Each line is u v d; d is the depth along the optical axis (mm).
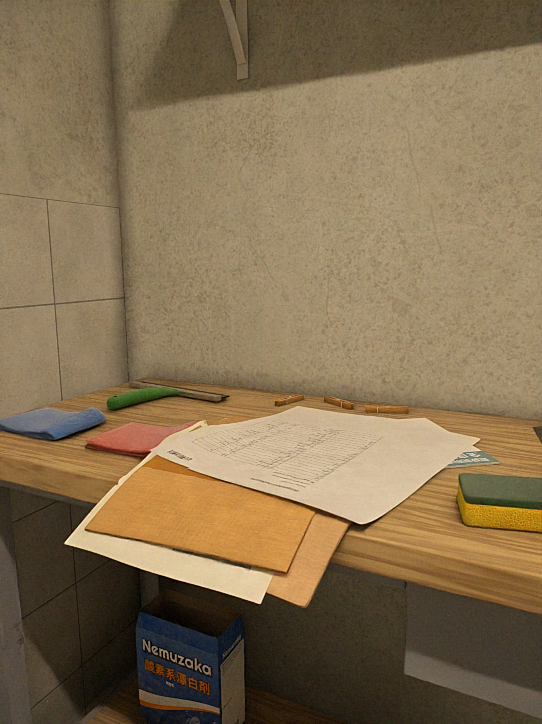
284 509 565
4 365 996
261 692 1160
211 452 725
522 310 892
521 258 881
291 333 1085
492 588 479
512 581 470
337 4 947
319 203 1018
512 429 854
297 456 716
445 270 936
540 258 869
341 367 1049
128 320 1268
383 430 819
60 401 1117
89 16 1113
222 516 568
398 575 517
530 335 893
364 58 941
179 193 1151
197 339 1189
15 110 979
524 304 889
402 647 1084
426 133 915
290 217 1048
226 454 722
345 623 1134
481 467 698
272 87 1023
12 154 980
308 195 1025
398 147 939
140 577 1381
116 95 1184
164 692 1045
